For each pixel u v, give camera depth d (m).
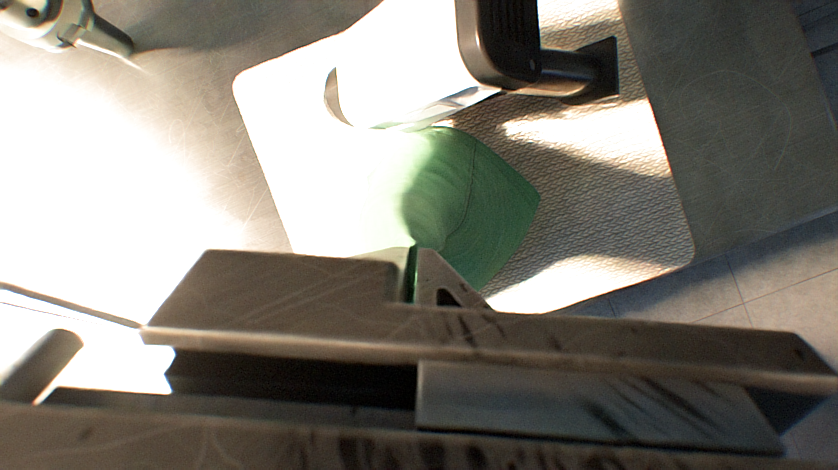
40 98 0.377
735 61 0.346
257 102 0.364
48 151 0.381
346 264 0.058
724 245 0.358
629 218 0.356
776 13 0.341
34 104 0.378
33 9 0.295
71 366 0.397
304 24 0.360
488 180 0.297
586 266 0.361
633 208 0.355
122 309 0.390
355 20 0.358
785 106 0.347
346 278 0.055
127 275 0.387
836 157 0.348
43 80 0.376
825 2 1.165
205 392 0.054
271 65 0.360
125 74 0.372
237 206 0.376
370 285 0.054
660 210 0.354
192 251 0.382
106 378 0.396
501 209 0.298
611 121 0.350
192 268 0.055
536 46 0.218
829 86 1.183
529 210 0.336
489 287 0.367
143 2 0.366
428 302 0.087
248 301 0.051
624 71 0.346
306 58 0.358
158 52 0.369
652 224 0.356
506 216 0.304
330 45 0.356
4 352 0.399
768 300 1.240
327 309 0.050
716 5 0.343
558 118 0.352
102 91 0.374
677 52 0.347
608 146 0.352
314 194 0.368
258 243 0.378
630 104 0.348
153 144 0.376
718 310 1.249
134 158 0.378
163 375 0.052
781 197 0.353
